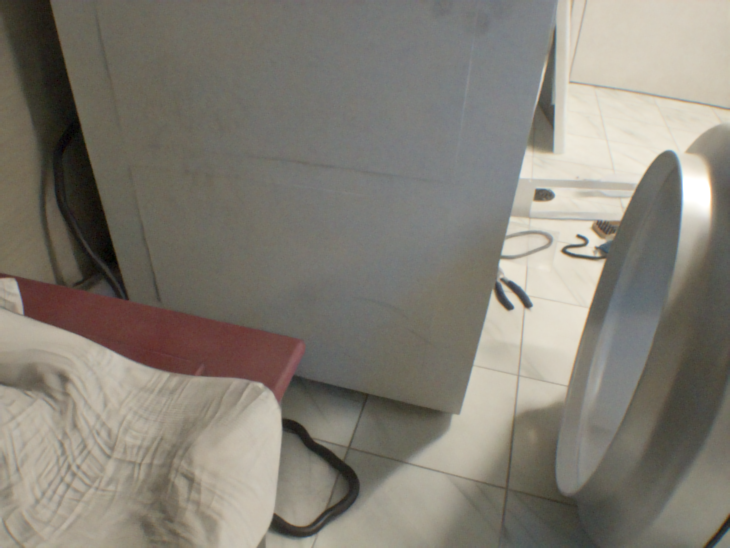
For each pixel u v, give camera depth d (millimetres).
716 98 2476
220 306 1115
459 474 1017
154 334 368
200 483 237
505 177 746
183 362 341
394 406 1145
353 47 700
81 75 868
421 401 1096
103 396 298
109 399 299
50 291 409
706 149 662
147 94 851
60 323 380
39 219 1082
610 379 1092
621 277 1032
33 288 412
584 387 1049
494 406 1135
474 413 1123
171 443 276
